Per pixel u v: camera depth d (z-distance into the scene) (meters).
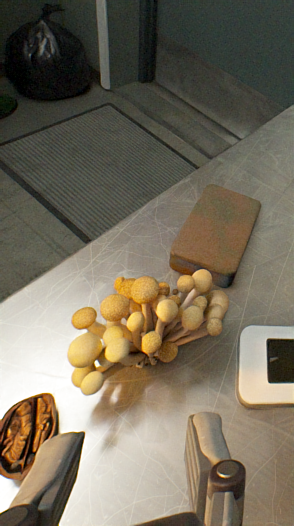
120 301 0.233
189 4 1.634
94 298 0.311
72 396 0.261
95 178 1.432
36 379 0.263
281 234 0.417
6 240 1.170
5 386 0.256
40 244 1.190
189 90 1.886
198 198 0.422
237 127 1.820
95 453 0.244
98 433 0.251
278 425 0.282
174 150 1.671
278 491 0.255
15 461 0.223
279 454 0.269
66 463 0.122
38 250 1.174
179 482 0.245
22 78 1.543
